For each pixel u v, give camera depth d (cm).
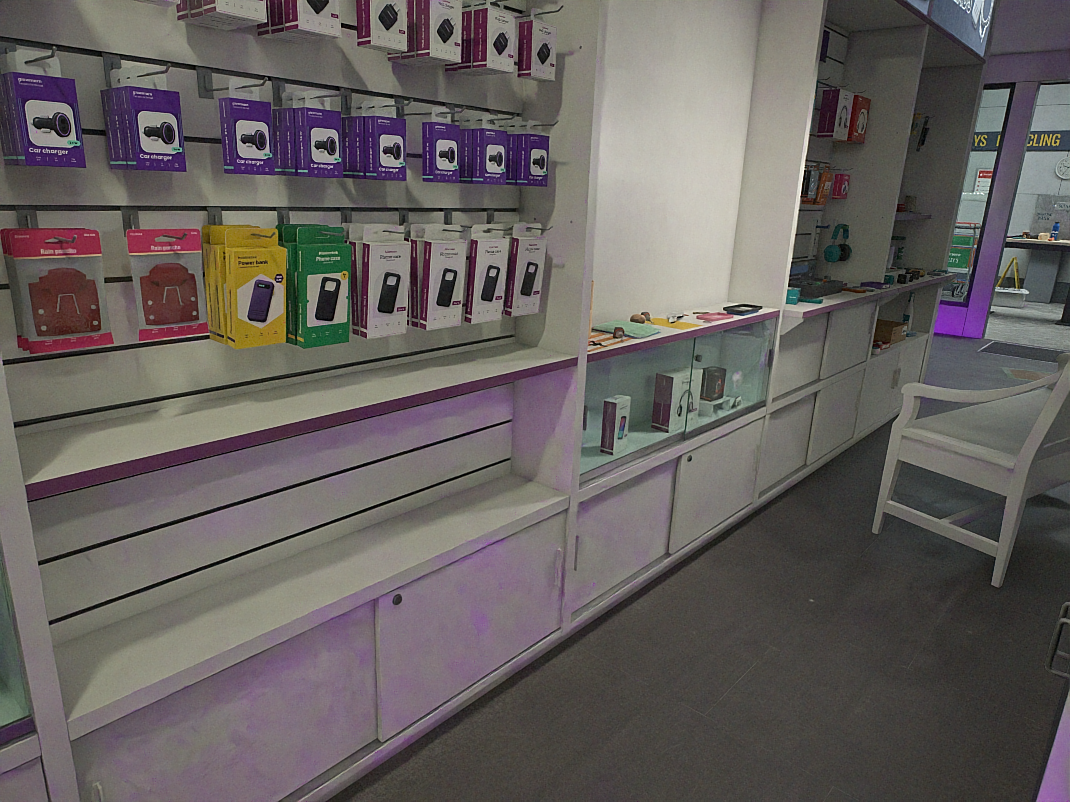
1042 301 1038.5
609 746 179.0
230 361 137.7
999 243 716.5
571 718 188.0
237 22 115.3
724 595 248.5
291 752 145.1
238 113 114.0
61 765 108.5
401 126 138.1
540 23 157.3
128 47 113.8
